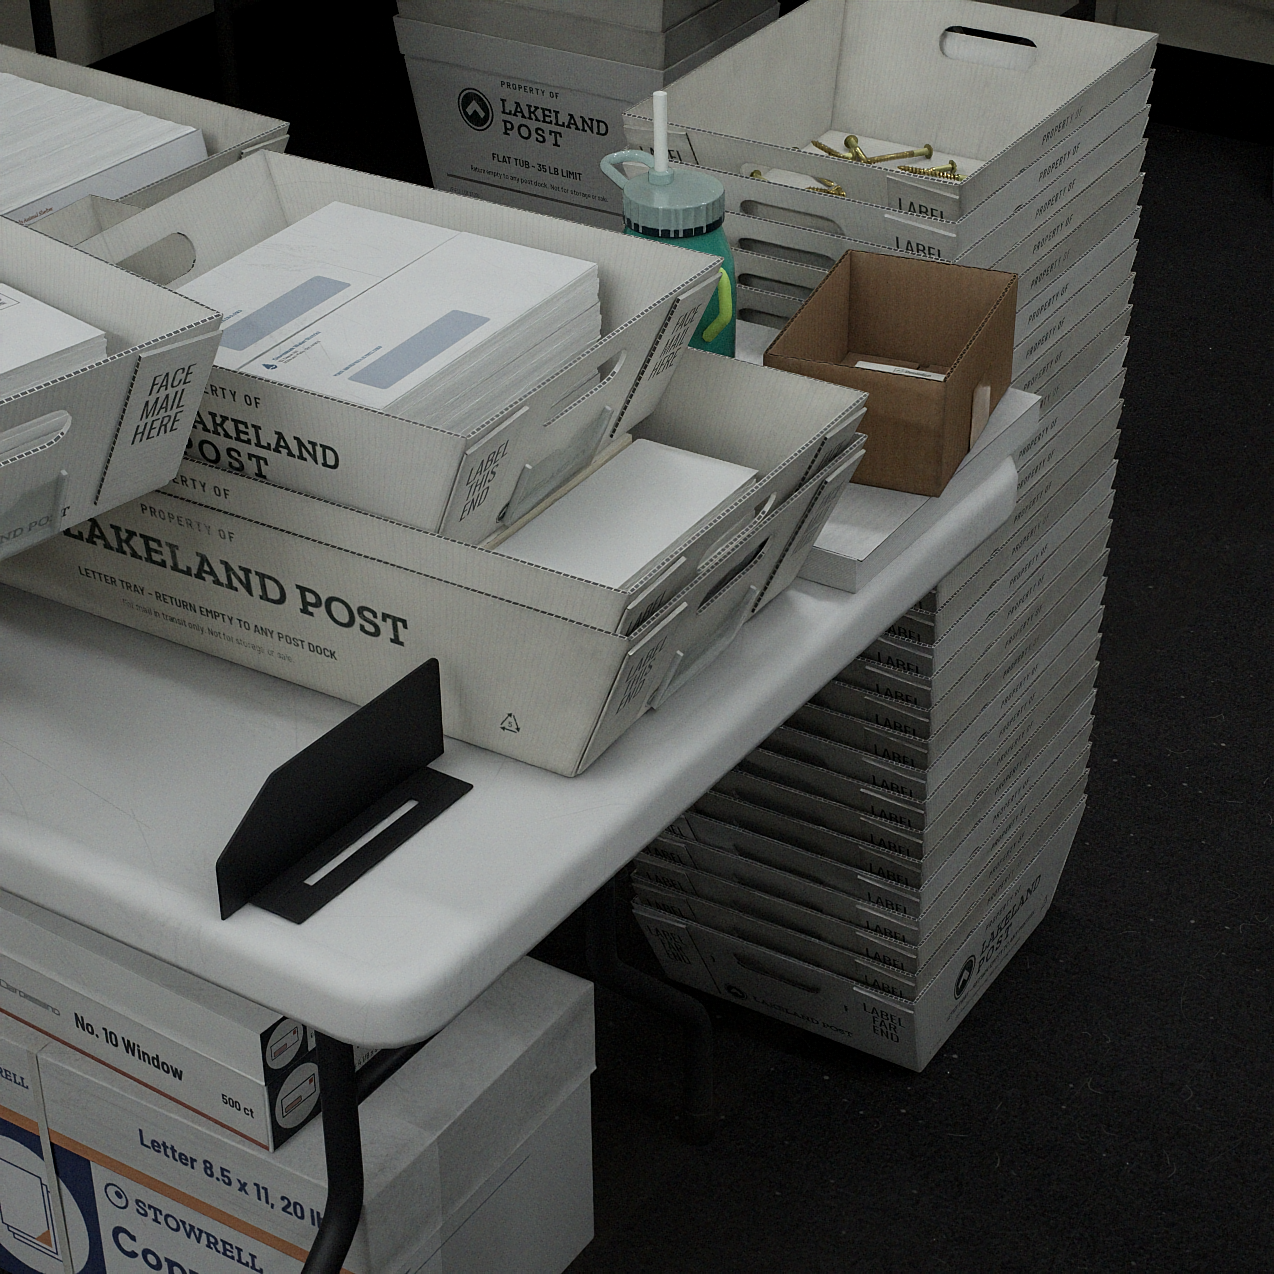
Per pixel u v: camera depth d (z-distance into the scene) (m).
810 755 2.376
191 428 1.592
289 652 1.726
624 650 1.559
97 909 1.581
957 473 1.922
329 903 1.548
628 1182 2.394
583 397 1.697
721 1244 2.328
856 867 2.389
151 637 1.794
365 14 4.963
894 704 2.261
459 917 1.535
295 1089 2.025
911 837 2.320
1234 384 3.695
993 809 2.446
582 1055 2.213
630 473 1.775
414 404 1.642
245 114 2.261
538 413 1.632
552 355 1.766
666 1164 2.412
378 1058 1.945
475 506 1.628
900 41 2.384
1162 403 3.650
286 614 1.706
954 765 2.338
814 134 2.400
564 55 3.983
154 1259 2.176
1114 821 2.843
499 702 1.644
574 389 1.807
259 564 1.692
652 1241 2.332
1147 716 3.010
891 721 2.280
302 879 1.563
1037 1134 2.441
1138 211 2.348
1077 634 2.519
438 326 1.711
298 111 4.594
